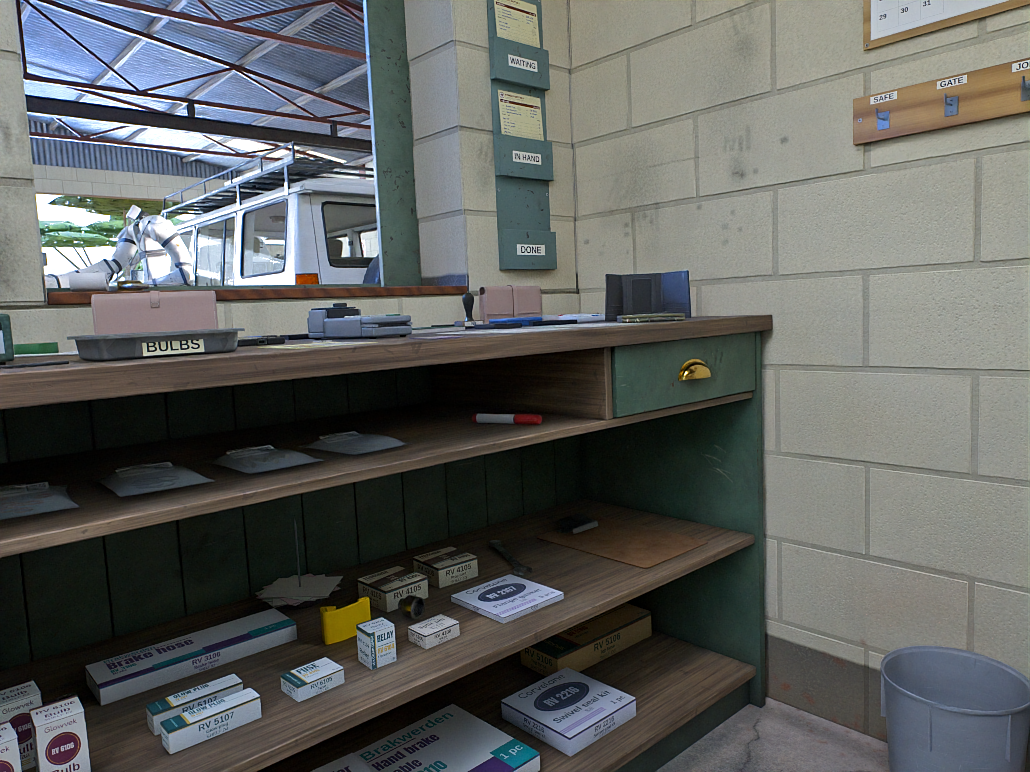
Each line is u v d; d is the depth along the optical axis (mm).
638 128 1914
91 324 1301
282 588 1433
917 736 1291
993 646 1425
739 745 1615
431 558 1529
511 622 1300
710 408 1775
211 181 12747
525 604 1346
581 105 2042
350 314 1345
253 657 1210
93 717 1047
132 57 8518
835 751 1579
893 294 1494
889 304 1501
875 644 1593
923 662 1454
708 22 1738
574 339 1246
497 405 1578
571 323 1625
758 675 1752
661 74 1842
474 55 1835
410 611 1317
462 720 1516
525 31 1929
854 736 1629
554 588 1448
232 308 1464
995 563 1408
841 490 1613
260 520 1487
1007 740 1234
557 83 2029
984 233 1366
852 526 1604
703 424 1794
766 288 1695
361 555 1646
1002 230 1345
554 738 1463
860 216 1526
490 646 1211
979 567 1429
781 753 1580
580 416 1403
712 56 1735
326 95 9247
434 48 1854
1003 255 1347
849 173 1536
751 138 1684
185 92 9496
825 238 1584
